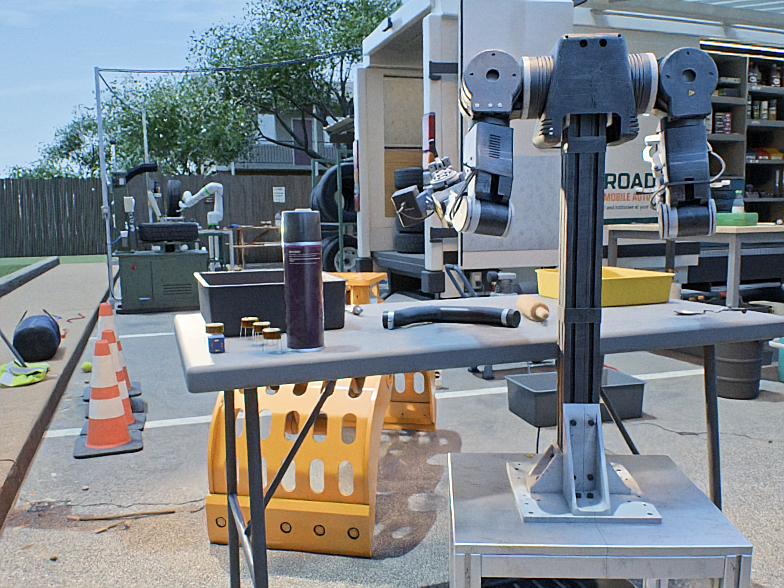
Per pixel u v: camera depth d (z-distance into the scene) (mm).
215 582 1885
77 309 6808
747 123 5865
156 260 7154
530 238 4959
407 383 3135
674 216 1134
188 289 7289
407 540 2105
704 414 3339
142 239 7223
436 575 1901
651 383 3948
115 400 2970
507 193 1109
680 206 1139
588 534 1092
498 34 4745
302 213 1142
